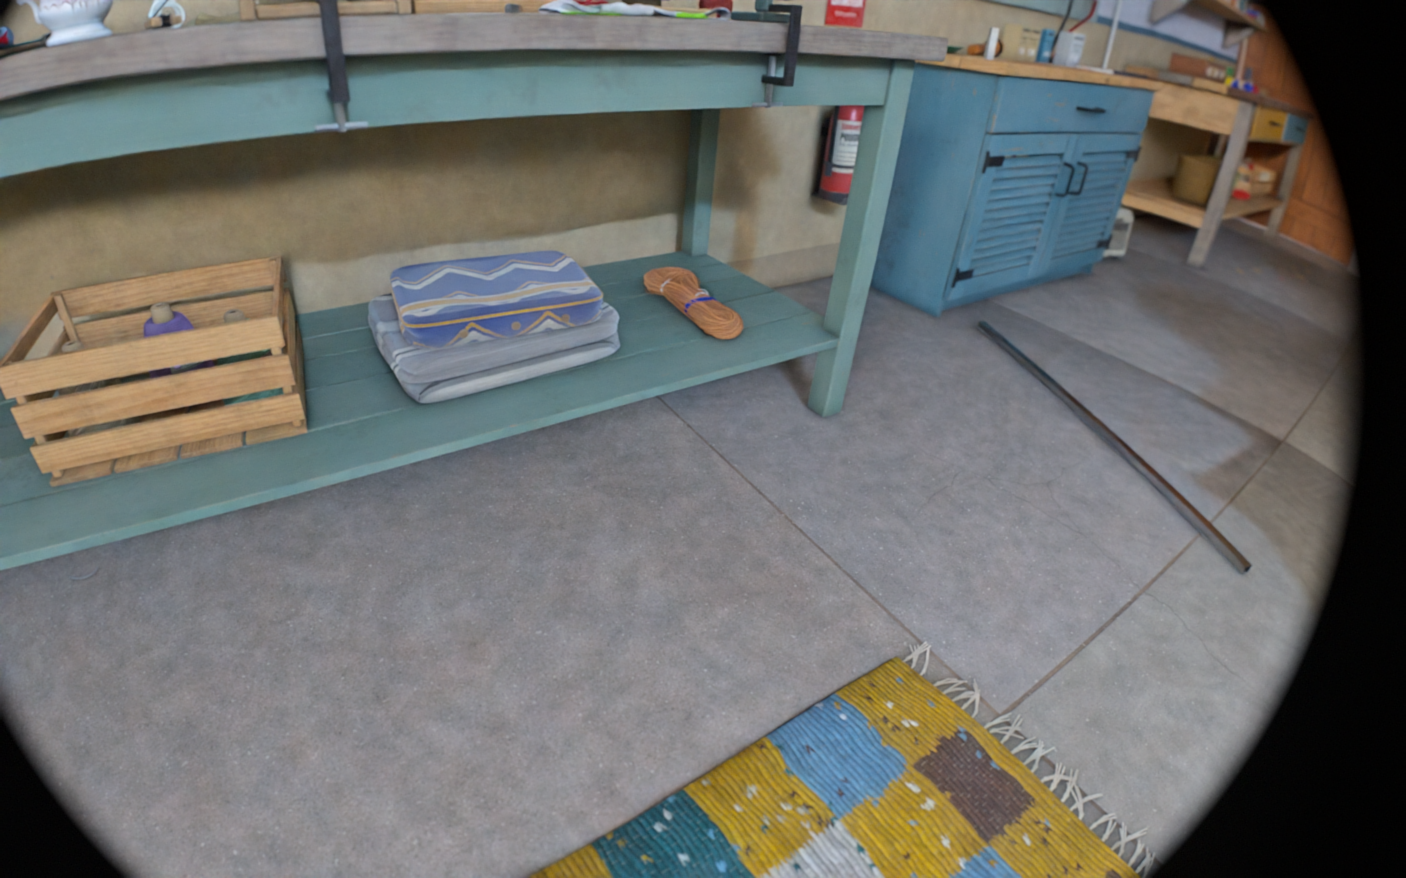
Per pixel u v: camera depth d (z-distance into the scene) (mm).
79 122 549
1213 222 2356
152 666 783
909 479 1205
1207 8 2662
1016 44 1923
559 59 763
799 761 718
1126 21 2373
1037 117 1654
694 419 1365
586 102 806
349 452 908
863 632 894
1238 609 898
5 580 870
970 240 1748
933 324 1837
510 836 642
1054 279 2220
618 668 836
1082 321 1901
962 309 1944
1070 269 2253
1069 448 1303
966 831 637
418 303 1042
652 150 1603
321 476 860
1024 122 1634
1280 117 2315
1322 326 2002
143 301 984
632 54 805
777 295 1474
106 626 829
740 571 993
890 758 719
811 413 1400
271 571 952
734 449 1275
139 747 679
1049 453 1286
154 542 984
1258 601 907
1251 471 1228
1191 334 1855
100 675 758
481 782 693
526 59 744
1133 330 1859
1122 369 1629
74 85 532
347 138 1248
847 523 1095
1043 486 1190
